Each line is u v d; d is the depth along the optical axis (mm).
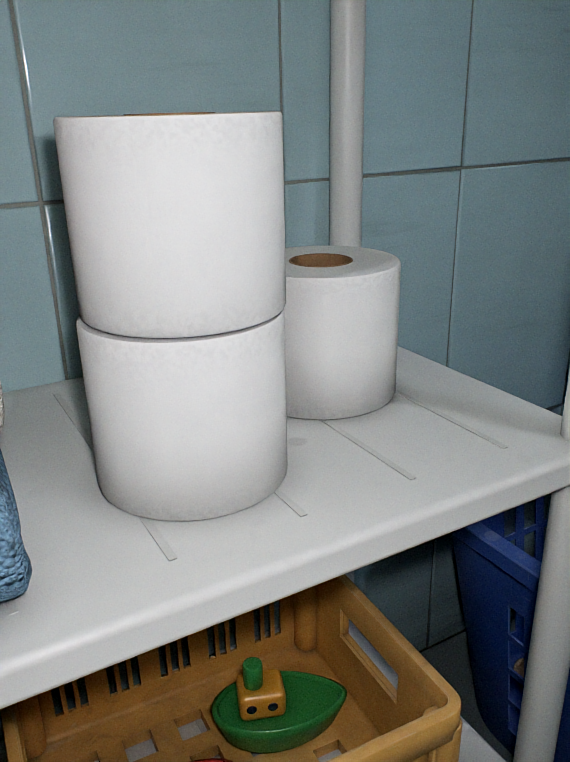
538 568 603
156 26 504
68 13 473
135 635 294
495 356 797
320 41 570
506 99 685
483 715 795
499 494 389
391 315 467
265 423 361
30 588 312
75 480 401
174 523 358
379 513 362
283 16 548
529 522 938
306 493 382
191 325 323
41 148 492
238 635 674
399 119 632
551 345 841
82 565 326
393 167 645
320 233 629
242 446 353
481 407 483
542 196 753
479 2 634
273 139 323
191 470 347
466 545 702
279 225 343
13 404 507
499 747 773
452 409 481
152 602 301
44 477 405
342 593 625
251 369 343
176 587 310
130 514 366
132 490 358
